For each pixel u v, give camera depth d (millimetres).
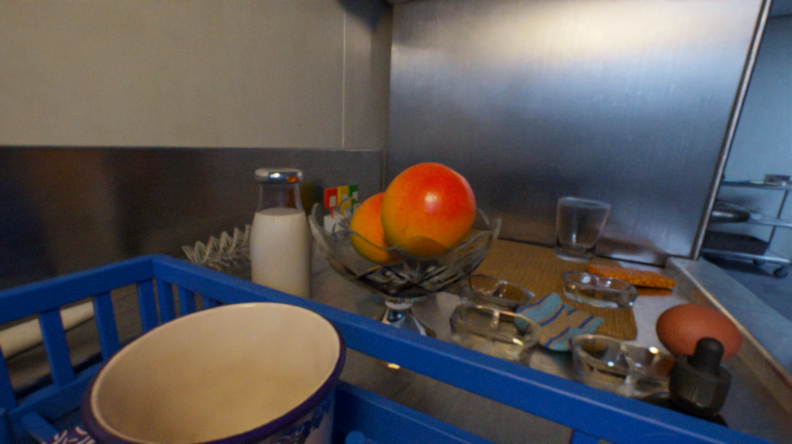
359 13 697
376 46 775
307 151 588
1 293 206
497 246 695
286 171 318
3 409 132
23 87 286
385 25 796
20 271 286
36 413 221
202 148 416
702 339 192
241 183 475
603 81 618
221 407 176
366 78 758
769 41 3306
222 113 456
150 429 142
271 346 177
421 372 179
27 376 241
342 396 212
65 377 238
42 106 298
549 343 349
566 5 619
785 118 3364
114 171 336
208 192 432
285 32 531
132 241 361
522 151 703
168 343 151
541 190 702
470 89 723
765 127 3441
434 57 743
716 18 536
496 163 730
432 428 186
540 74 660
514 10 657
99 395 112
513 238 747
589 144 647
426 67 755
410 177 249
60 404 237
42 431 209
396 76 790
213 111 444
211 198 437
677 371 198
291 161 557
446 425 188
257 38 487
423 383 292
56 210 301
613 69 608
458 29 709
